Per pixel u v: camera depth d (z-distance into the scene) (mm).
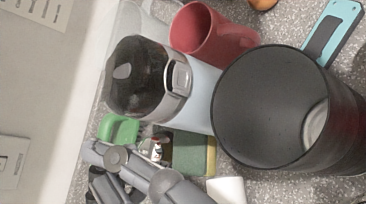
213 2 592
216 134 289
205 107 339
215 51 479
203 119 348
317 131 431
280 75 341
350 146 288
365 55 417
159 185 156
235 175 496
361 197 371
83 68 638
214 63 506
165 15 666
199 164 502
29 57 565
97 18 645
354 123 280
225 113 313
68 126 634
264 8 496
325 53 431
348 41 433
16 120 565
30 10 554
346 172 351
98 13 645
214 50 477
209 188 461
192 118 337
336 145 265
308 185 429
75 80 630
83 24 626
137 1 685
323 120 429
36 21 563
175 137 543
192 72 321
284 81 356
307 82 371
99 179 179
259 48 279
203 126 361
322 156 261
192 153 514
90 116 655
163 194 153
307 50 436
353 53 426
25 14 550
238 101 328
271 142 371
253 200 471
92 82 657
